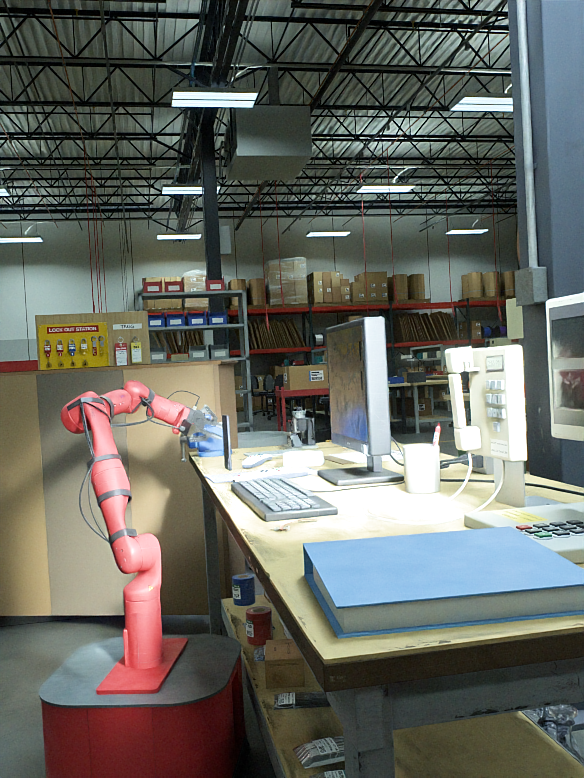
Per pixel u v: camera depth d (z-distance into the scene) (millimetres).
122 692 1817
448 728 1728
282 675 2000
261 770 2016
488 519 1252
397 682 754
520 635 779
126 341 4682
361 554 981
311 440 2811
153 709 1756
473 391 1524
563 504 1346
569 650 789
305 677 2063
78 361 4618
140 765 1763
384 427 1770
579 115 2179
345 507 1555
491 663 773
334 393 2063
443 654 763
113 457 2032
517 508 1332
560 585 827
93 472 2015
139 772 1763
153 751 1759
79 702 1783
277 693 1969
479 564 915
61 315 4606
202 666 1967
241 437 4810
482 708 832
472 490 1679
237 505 1648
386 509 1501
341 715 829
